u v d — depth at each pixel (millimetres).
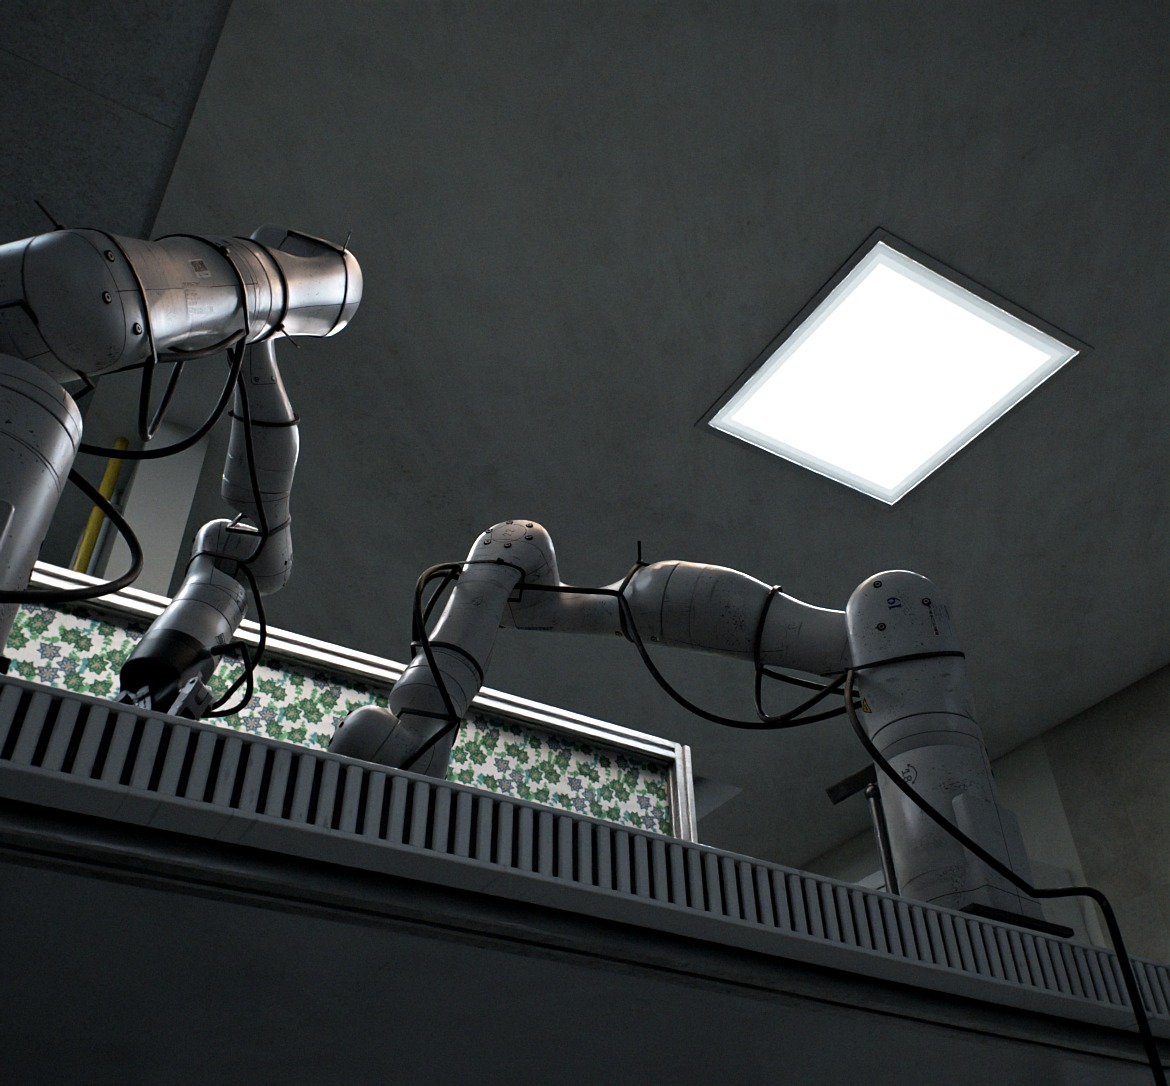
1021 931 777
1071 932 858
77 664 1845
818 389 2522
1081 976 787
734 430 2616
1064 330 2410
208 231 2182
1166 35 1920
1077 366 2489
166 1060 933
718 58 1934
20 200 2298
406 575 3023
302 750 571
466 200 2135
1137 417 2614
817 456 2689
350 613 3154
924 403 2563
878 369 2480
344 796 571
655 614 1126
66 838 531
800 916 683
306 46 1907
